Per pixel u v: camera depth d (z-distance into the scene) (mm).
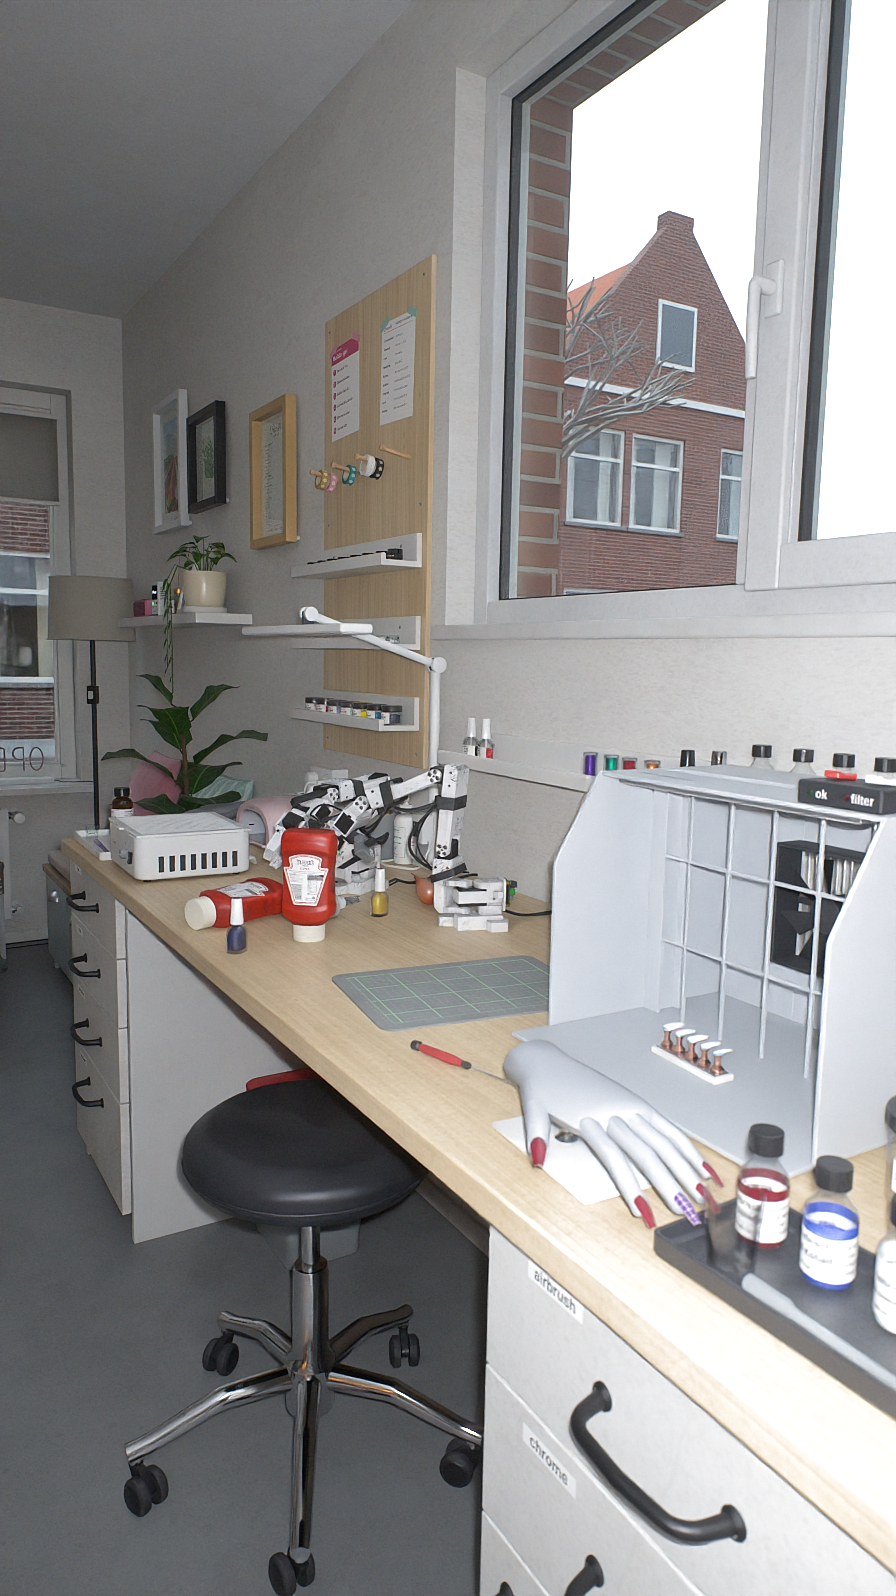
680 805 1231
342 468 2355
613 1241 766
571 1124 834
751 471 1459
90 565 4206
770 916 1083
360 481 2381
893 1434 579
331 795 1782
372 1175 1361
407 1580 1342
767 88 1428
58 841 4275
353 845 1708
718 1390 624
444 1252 2085
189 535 3534
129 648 4304
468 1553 1385
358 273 2364
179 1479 1498
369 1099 1023
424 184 2096
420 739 2200
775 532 1427
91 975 2142
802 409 1414
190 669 3600
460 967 1427
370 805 1657
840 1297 697
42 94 2480
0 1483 1484
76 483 4141
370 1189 1348
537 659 1845
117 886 1898
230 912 1603
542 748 1825
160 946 2043
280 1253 2034
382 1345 1799
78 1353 1762
